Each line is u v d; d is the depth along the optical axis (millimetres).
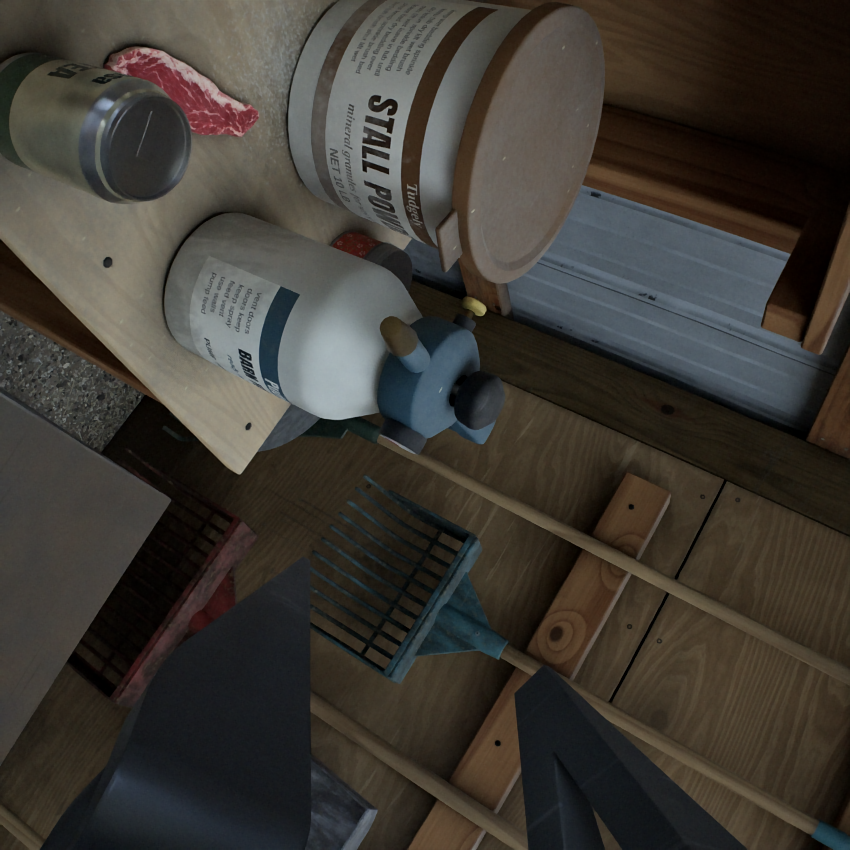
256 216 672
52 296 909
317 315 549
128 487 648
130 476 645
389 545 1564
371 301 557
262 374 588
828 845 1117
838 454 1444
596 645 1393
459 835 1252
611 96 840
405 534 1567
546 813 142
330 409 583
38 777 1507
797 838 1187
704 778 1259
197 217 616
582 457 1556
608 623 1405
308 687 100
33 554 588
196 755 74
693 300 1385
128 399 1835
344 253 595
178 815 69
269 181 666
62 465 578
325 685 1469
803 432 1526
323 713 1353
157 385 657
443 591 1373
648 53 763
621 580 1377
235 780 74
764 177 762
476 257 613
